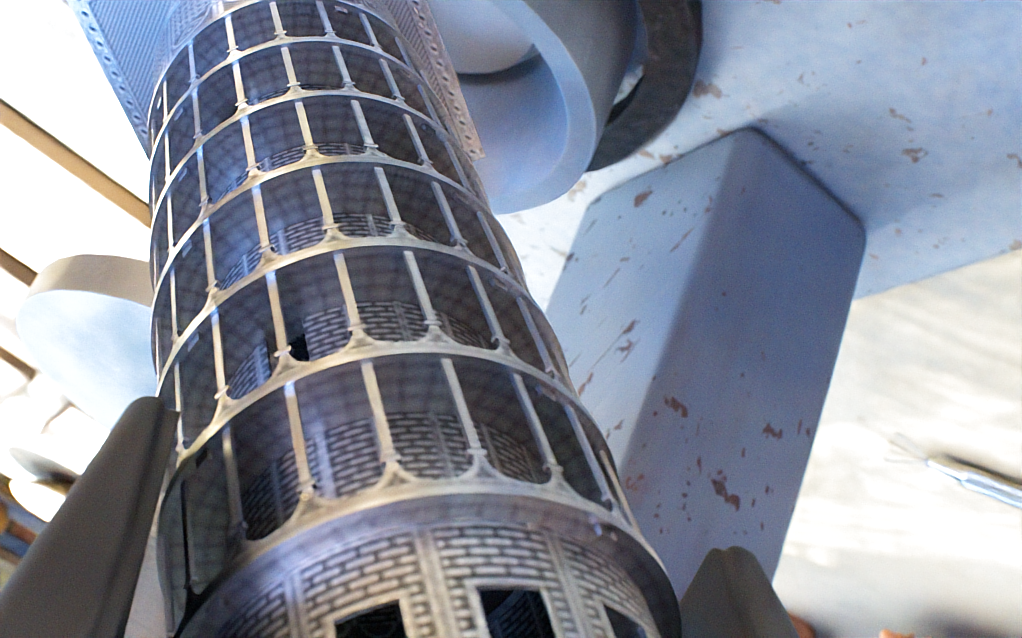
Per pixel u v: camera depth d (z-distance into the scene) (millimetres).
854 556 521
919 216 306
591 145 288
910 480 447
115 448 72
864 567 526
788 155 311
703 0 280
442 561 64
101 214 525
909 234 314
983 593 498
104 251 555
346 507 66
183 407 85
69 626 59
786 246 299
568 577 64
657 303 294
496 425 79
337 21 129
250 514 78
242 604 68
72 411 785
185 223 111
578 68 267
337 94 106
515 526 66
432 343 76
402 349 76
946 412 400
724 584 78
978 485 415
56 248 576
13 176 530
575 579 65
